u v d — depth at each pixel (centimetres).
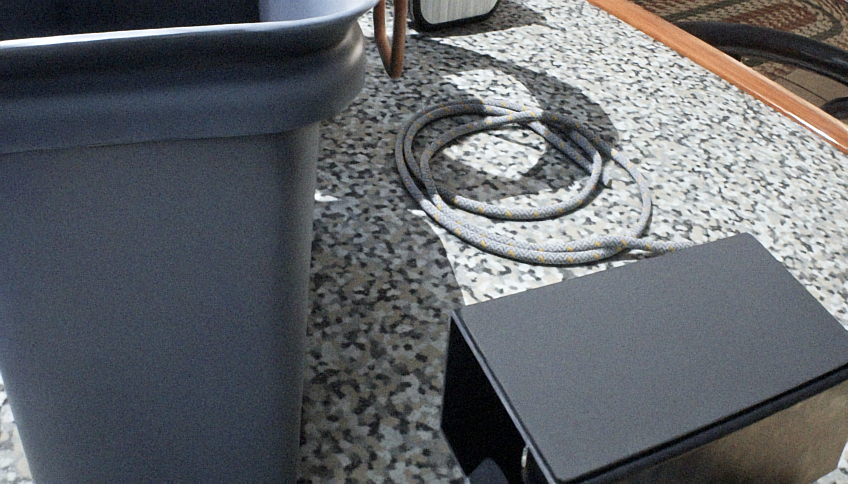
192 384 22.8
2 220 18.8
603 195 42.9
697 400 17.2
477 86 51.4
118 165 18.9
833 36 410.2
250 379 23.1
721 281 20.5
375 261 37.1
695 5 417.4
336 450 28.7
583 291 19.7
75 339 21.1
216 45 17.2
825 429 18.8
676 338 18.7
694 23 85.7
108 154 18.6
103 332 21.3
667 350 18.3
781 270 21.1
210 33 16.7
